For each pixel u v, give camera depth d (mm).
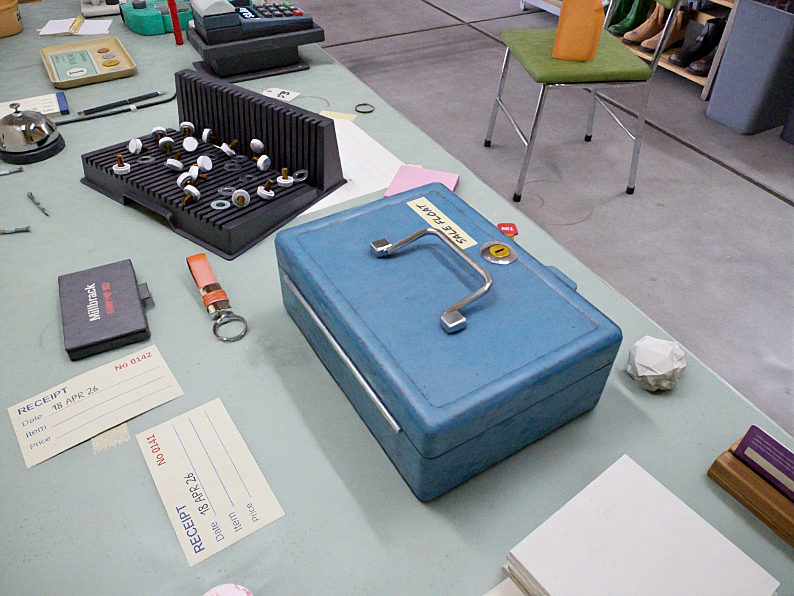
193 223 657
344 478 453
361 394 466
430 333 444
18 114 772
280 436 479
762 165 2357
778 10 2228
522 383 410
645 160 2362
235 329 566
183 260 640
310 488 446
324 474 455
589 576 373
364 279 487
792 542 415
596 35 1868
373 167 789
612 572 375
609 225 2027
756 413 505
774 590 368
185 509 429
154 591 388
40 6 1265
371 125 879
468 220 552
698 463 468
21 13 1230
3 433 475
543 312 463
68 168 775
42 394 503
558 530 396
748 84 2443
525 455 471
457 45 3251
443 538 419
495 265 504
